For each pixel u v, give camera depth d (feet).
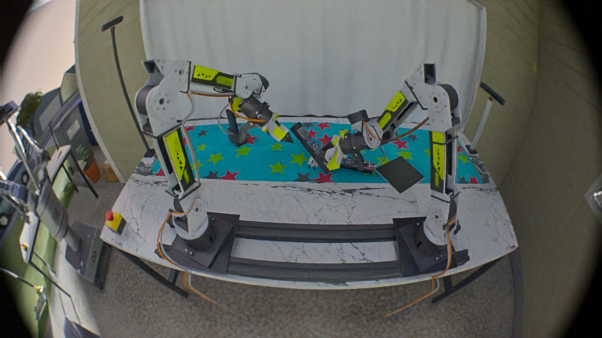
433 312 3.209
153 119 0.990
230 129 2.959
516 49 1.834
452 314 3.015
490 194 2.190
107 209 5.265
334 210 2.217
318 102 3.367
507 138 3.596
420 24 2.242
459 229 1.787
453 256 1.550
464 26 1.984
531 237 2.607
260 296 3.865
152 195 2.382
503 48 2.064
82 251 3.033
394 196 2.309
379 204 2.243
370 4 2.171
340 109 3.421
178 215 1.463
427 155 2.789
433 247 1.469
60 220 2.270
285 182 2.513
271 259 1.847
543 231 2.007
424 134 3.166
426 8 2.001
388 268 1.617
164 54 2.744
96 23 1.822
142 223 2.066
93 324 1.969
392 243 1.899
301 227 1.937
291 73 3.047
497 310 2.440
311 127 3.271
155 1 1.987
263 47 2.773
